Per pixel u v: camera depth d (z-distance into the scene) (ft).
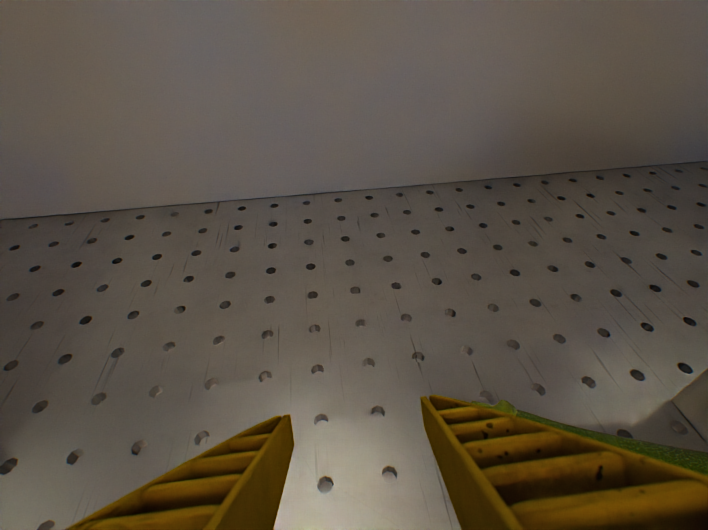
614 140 2.009
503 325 1.292
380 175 1.948
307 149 1.794
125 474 0.945
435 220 1.772
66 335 1.280
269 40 1.467
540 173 2.086
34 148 1.613
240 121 1.660
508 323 1.299
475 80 1.687
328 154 1.827
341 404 1.081
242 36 1.445
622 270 1.496
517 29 1.569
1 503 0.899
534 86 1.745
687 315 1.317
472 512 0.218
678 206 1.840
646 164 2.150
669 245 1.612
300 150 1.792
